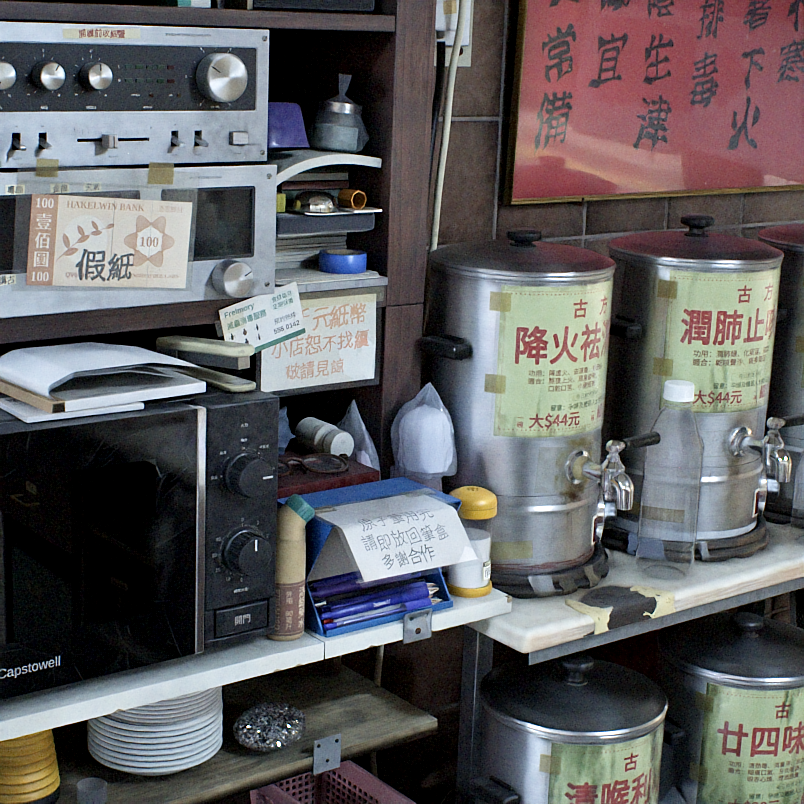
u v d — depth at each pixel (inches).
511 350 64.67
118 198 54.30
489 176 78.34
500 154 78.56
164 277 56.03
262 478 55.46
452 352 64.68
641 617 66.65
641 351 71.23
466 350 64.93
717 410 70.92
